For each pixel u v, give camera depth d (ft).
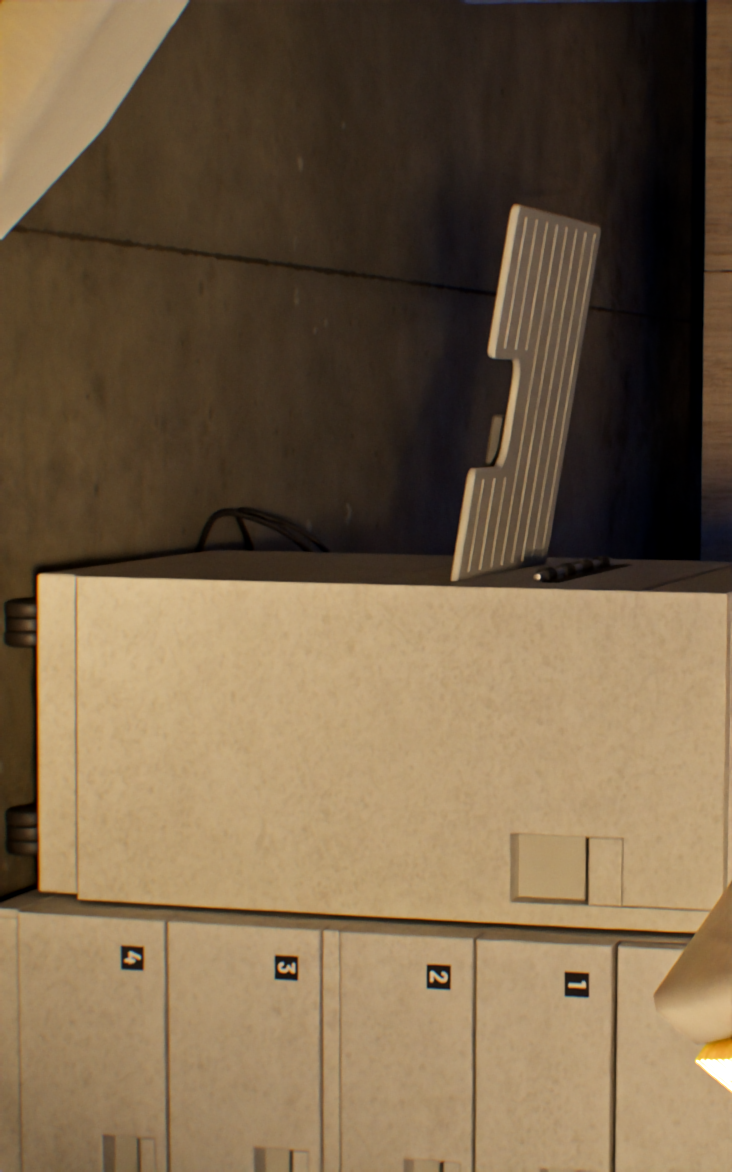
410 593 8.849
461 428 14.556
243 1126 8.825
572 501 16.850
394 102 13.342
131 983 8.880
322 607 8.908
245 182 11.458
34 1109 8.967
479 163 14.767
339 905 8.937
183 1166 8.872
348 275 12.751
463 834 8.846
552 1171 8.738
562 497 16.616
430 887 8.875
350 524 12.858
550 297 9.555
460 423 14.536
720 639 8.659
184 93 10.793
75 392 9.884
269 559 10.140
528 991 8.621
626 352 18.138
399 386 13.524
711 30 18.562
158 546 10.656
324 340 12.454
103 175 10.069
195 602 8.992
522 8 15.517
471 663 8.819
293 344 12.065
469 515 9.066
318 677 8.920
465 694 8.827
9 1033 9.015
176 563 9.830
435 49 13.959
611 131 17.612
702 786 8.688
